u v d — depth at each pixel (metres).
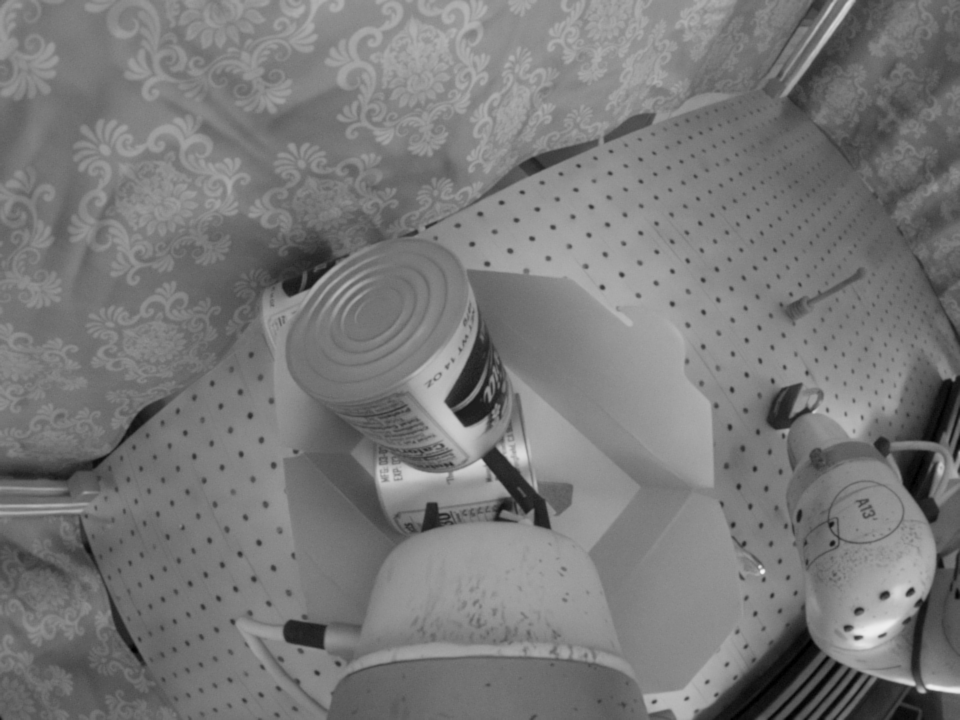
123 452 0.280
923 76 0.213
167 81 0.113
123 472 0.275
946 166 0.250
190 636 0.238
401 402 0.128
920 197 0.319
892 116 0.297
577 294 0.178
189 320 0.246
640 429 0.225
